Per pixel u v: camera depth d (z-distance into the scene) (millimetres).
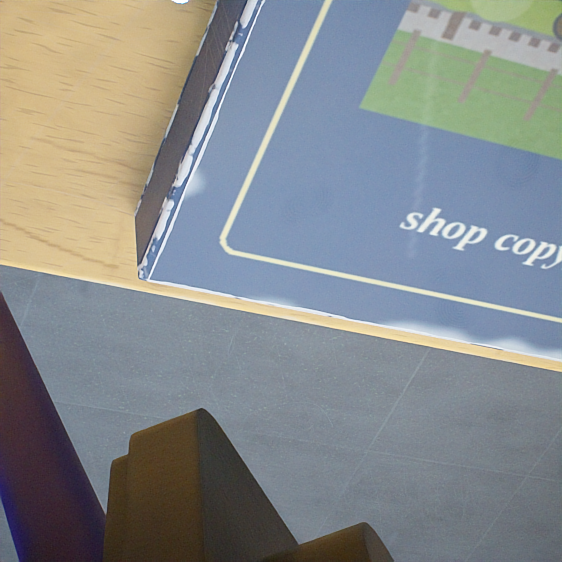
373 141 222
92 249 266
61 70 238
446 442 1412
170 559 62
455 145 225
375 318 250
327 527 1479
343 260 239
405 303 248
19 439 107
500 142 226
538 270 247
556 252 245
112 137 249
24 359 129
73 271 270
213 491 69
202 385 1302
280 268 238
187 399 1313
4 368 125
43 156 250
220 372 1294
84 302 1210
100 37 235
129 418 1319
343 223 233
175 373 1286
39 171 252
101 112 245
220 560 63
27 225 260
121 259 269
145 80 242
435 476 1447
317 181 226
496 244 242
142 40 237
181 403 1315
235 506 73
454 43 212
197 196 225
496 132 225
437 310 250
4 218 258
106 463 1358
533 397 1384
